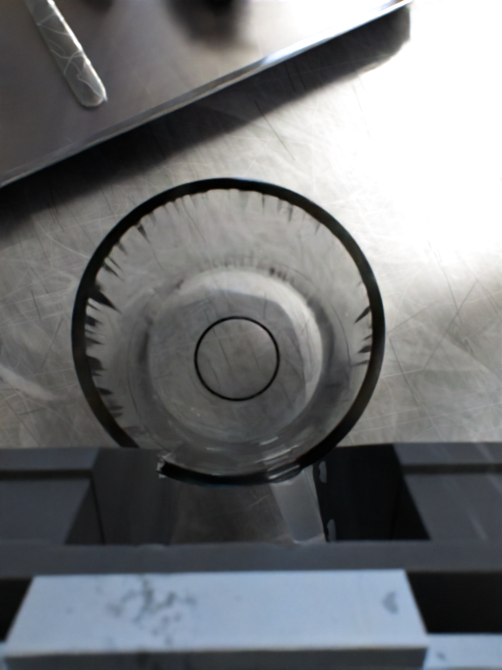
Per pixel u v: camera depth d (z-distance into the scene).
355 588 0.051
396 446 0.074
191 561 0.054
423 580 0.053
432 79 0.235
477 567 0.053
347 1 0.237
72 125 0.229
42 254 0.225
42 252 0.225
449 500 0.067
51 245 0.225
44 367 0.218
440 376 0.218
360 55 0.237
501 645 0.051
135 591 0.051
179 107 0.212
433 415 0.216
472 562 0.054
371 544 0.056
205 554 0.055
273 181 0.229
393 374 0.218
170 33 0.234
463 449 0.073
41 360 0.219
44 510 0.066
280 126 0.232
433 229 0.226
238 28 0.235
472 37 0.238
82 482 0.070
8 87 0.231
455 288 0.223
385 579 0.052
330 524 0.126
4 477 0.071
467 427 0.216
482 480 0.070
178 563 0.054
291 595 0.050
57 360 0.219
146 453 0.109
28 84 0.231
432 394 0.217
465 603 0.055
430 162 0.230
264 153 0.231
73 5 0.236
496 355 0.220
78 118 0.229
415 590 0.054
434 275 0.224
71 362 0.219
